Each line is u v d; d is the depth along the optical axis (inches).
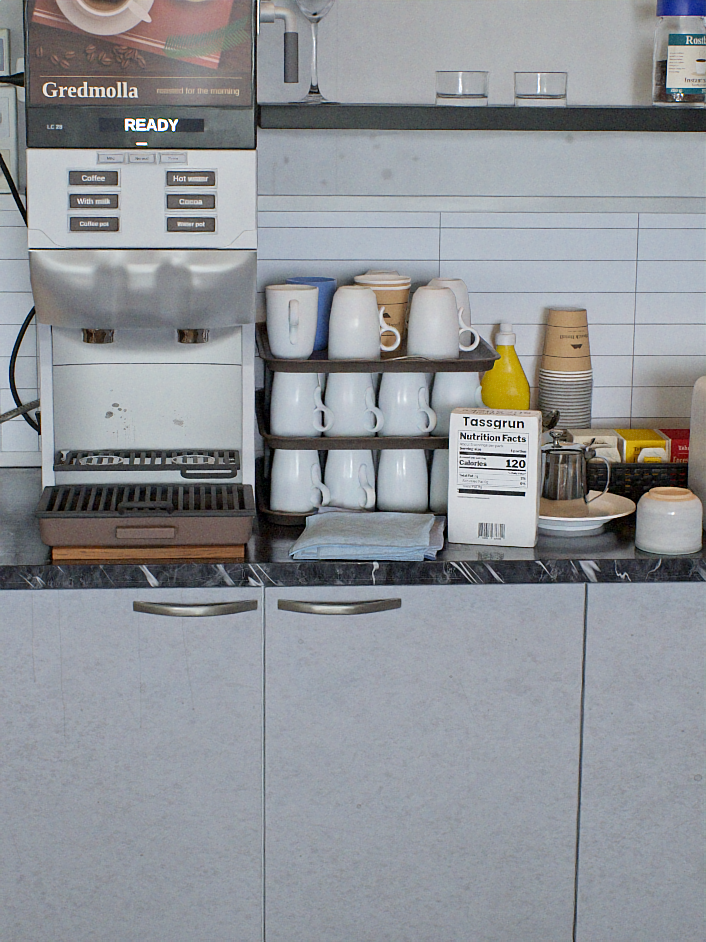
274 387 103.46
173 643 95.76
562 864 99.76
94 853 97.62
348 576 95.30
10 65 111.92
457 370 101.48
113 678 95.88
